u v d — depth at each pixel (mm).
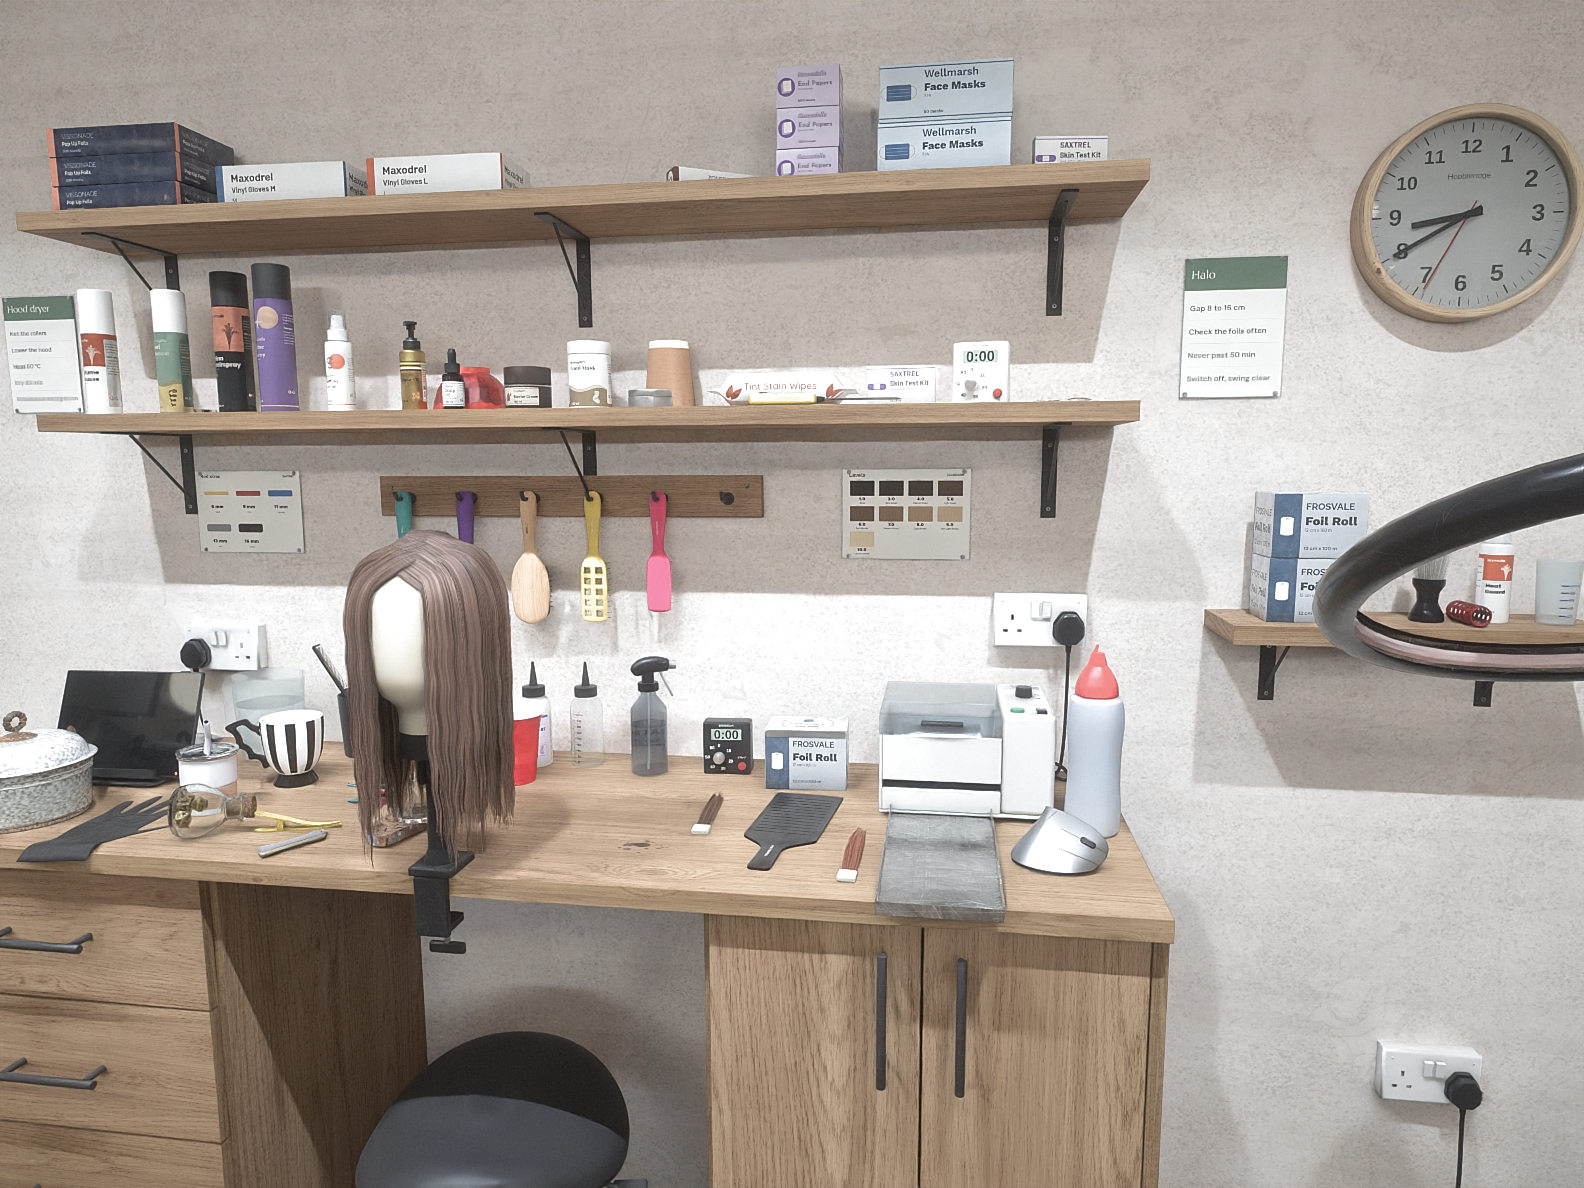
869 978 1224
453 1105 1452
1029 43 1546
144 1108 1415
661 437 1715
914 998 1219
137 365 1846
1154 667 1641
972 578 1667
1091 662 1379
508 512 1756
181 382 1687
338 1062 1657
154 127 1592
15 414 1898
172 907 1363
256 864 1311
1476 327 1504
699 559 1733
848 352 1649
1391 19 1468
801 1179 1274
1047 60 1545
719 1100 1277
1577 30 1434
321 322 1781
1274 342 1545
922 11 1563
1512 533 1534
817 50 1594
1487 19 1449
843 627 1711
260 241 1705
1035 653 1667
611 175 1669
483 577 1227
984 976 1202
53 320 1855
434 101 1698
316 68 1721
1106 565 1631
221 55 1744
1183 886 1681
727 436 1697
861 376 1651
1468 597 1555
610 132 1660
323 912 1610
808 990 1239
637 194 1459
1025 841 1298
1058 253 1519
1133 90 1532
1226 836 1660
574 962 1872
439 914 1266
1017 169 1376
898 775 1458
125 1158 1431
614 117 1656
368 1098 1747
